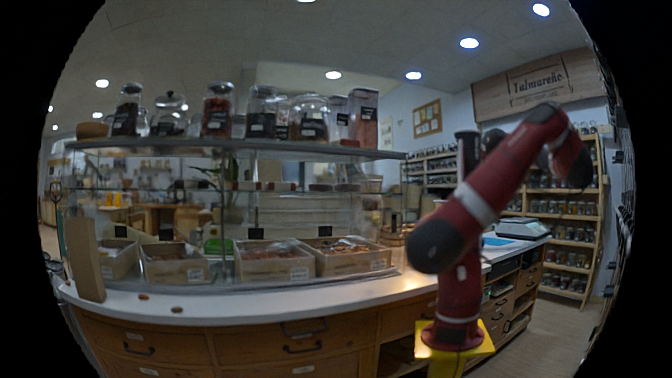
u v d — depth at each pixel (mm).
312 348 708
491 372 1241
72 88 2167
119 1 1058
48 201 3535
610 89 526
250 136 849
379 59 3182
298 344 725
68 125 3792
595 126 1611
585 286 1579
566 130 405
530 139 436
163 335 554
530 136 437
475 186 493
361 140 1130
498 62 2737
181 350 573
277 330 701
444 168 4026
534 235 1507
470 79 3451
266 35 2565
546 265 2182
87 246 449
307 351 696
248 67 3357
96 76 2349
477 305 651
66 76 1582
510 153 459
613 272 1126
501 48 2376
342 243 1245
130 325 507
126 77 2833
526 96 2621
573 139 403
